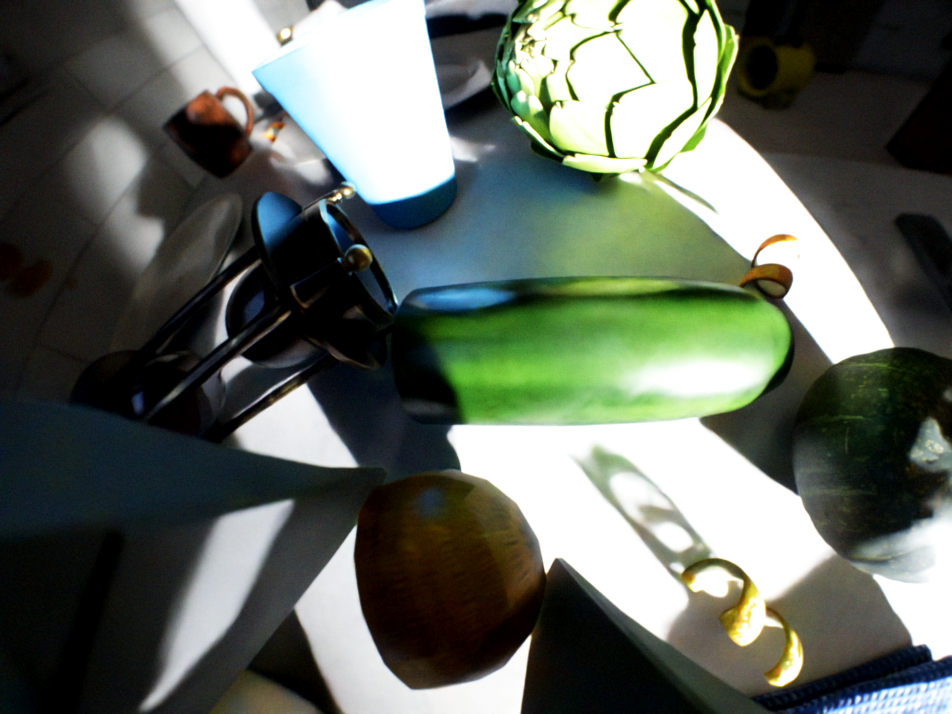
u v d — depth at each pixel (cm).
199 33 23.7
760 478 8.1
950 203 16.1
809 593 6.2
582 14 6.3
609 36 6.4
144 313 20.7
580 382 6.9
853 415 5.2
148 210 25.4
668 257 11.9
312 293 7.0
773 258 10.8
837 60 135.1
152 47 21.5
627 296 6.8
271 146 29.0
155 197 26.2
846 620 5.4
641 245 12.4
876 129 115.2
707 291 6.6
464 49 23.8
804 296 9.8
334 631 9.0
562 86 8.1
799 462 6.6
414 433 11.4
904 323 14.6
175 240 23.3
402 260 15.0
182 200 30.2
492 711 7.1
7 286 11.6
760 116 136.4
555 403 7.3
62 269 16.3
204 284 18.3
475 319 7.3
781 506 7.6
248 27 25.8
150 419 7.0
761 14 141.9
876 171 19.9
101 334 20.2
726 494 8.3
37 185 13.1
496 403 7.6
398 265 14.9
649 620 7.4
